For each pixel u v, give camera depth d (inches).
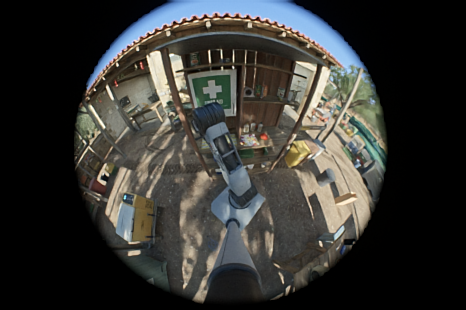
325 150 74.73
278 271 16.66
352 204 26.62
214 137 10.94
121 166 62.84
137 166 65.23
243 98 28.09
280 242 30.23
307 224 33.52
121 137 106.84
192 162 70.77
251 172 58.30
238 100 29.52
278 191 52.89
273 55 20.24
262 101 26.70
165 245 27.05
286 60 21.05
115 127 99.75
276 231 35.51
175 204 47.31
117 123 104.48
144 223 23.92
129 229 14.23
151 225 27.67
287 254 23.59
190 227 38.44
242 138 39.50
